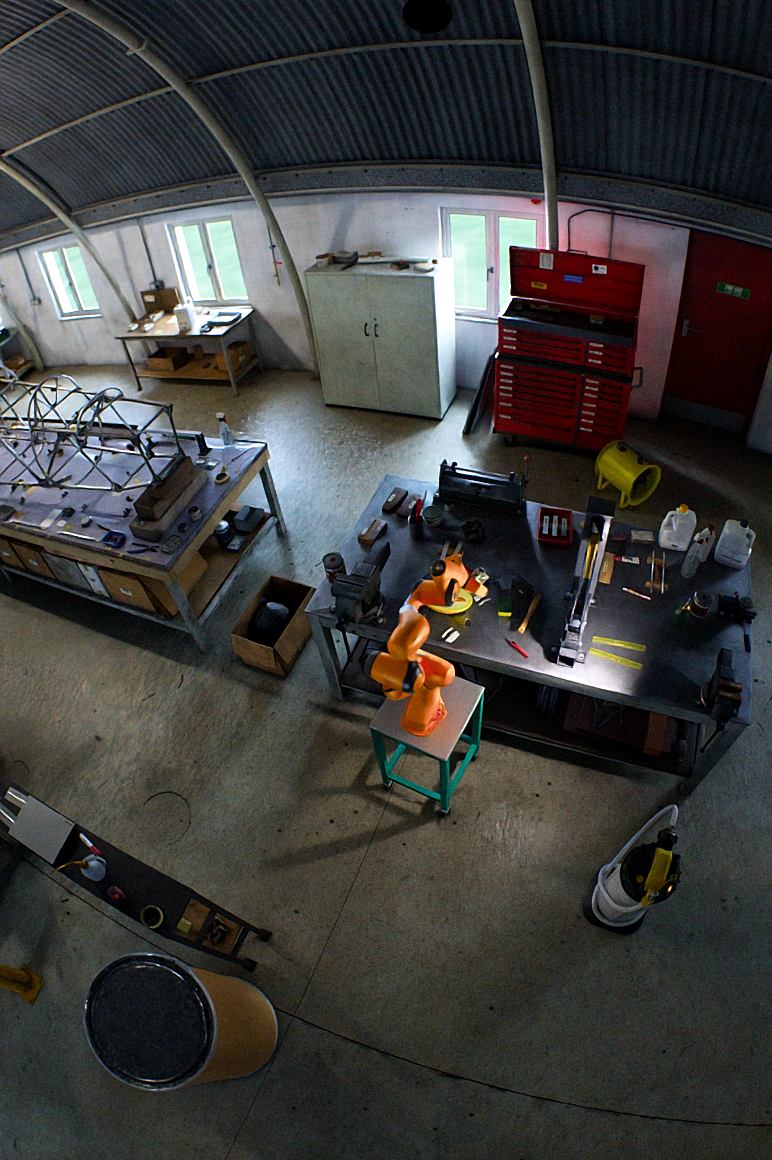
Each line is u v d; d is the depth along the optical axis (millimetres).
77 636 4144
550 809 3075
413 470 4964
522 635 2783
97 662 3972
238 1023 1975
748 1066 1985
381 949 2681
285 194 4198
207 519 3551
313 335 5115
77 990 2532
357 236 4807
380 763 2968
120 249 5628
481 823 3069
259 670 3822
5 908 2825
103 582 3950
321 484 4953
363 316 4788
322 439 5376
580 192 3426
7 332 6965
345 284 4588
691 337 4539
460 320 5143
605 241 4051
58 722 3671
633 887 2195
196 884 2948
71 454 4230
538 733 3142
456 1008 2454
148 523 3401
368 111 3177
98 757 3486
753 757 3087
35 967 2600
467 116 3039
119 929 2777
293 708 3624
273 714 3608
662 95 2328
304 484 4975
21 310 6843
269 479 4177
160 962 1908
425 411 5364
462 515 3329
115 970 1867
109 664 3952
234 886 2936
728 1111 1850
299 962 2658
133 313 6135
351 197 4500
